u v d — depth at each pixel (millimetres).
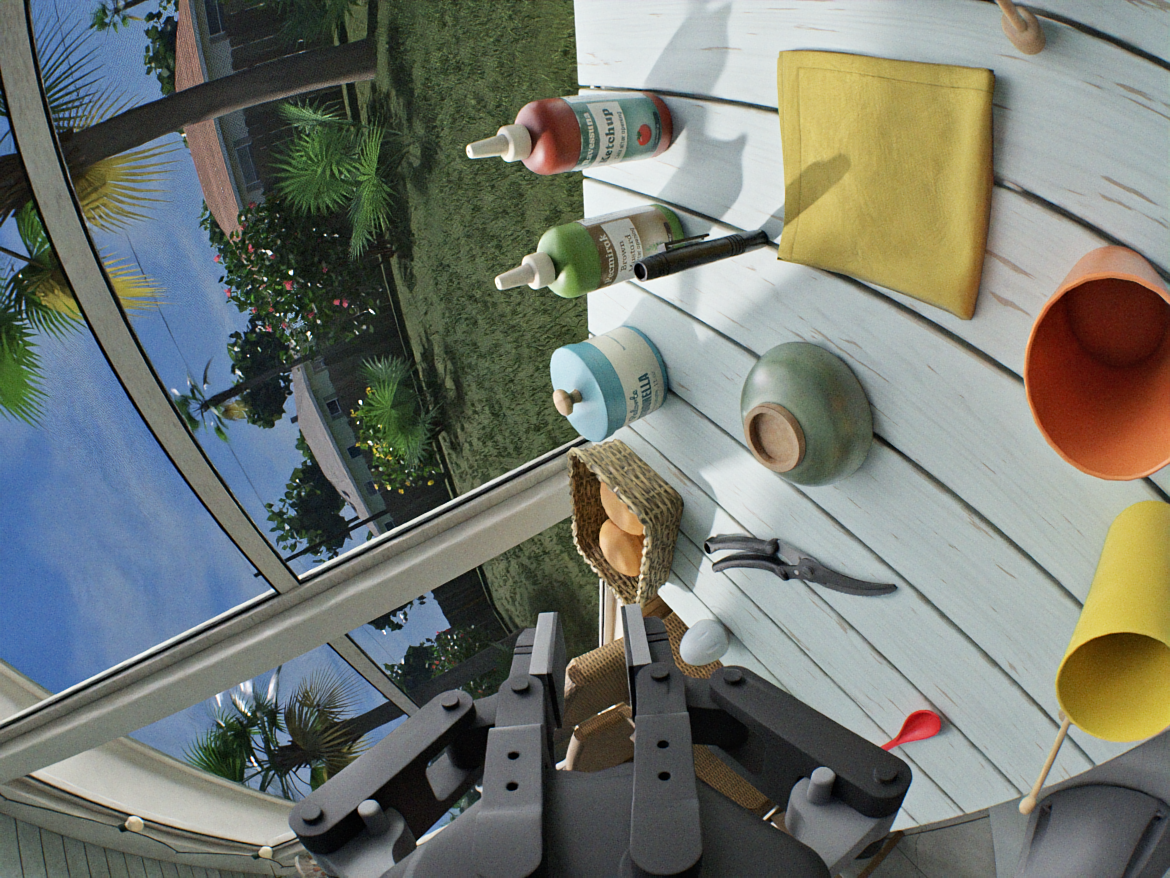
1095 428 122
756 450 365
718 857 63
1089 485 176
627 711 1808
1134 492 148
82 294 312
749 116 286
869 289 282
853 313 295
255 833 1481
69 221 269
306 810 75
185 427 457
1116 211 116
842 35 197
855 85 208
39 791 479
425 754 98
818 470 332
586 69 392
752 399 360
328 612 695
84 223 281
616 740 2040
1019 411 210
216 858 1011
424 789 96
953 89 160
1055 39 97
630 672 126
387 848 75
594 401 500
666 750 86
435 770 112
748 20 240
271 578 644
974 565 268
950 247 209
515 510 820
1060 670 130
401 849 78
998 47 127
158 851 808
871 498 341
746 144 302
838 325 310
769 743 92
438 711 112
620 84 370
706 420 493
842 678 443
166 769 1212
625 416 509
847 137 232
